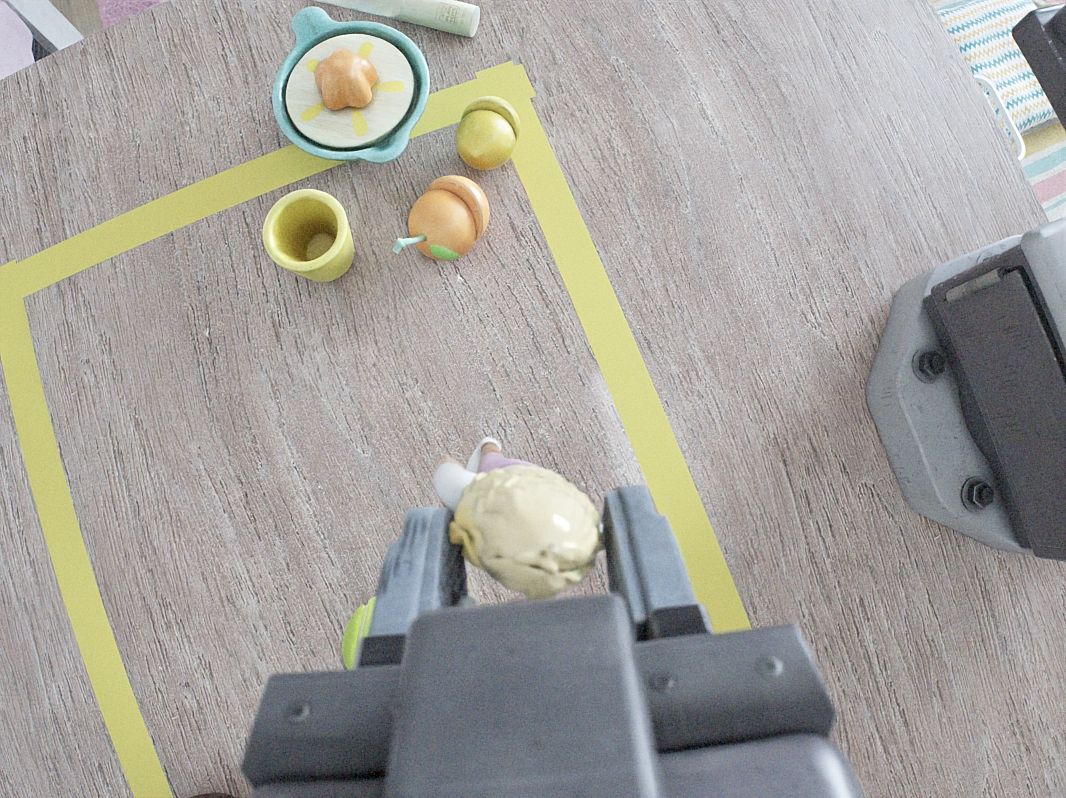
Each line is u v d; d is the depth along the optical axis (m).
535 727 0.074
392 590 0.134
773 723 0.093
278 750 0.096
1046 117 1.421
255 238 0.484
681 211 0.492
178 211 0.486
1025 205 0.499
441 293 0.481
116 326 0.475
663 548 0.137
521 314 0.480
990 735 0.445
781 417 0.473
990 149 0.505
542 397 0.473
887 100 0.508
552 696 0.078
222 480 0.462
